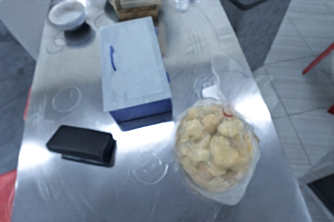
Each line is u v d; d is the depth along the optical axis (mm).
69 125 532
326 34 1594
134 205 432
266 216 403
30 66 1664
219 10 693
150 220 417
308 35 1601
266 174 441
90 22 713
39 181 469
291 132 1247
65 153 459
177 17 691
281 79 1428
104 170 471
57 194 453
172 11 707
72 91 581
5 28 1933
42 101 573
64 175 472
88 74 605
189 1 726
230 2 945
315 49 1531
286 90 1385
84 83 591
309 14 1712
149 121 520
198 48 620
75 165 481
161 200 433
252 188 430
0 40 1855
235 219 405
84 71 612
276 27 1161
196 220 410
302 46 1552
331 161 842
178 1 730
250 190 428
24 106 1484
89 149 450
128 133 509
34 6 838
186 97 544
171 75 581
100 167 475
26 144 516
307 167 1144
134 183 453
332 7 1739
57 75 613
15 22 954
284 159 452
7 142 1358
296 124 1268
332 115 1275
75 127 501
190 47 624
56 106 562
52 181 467
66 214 432
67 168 479
